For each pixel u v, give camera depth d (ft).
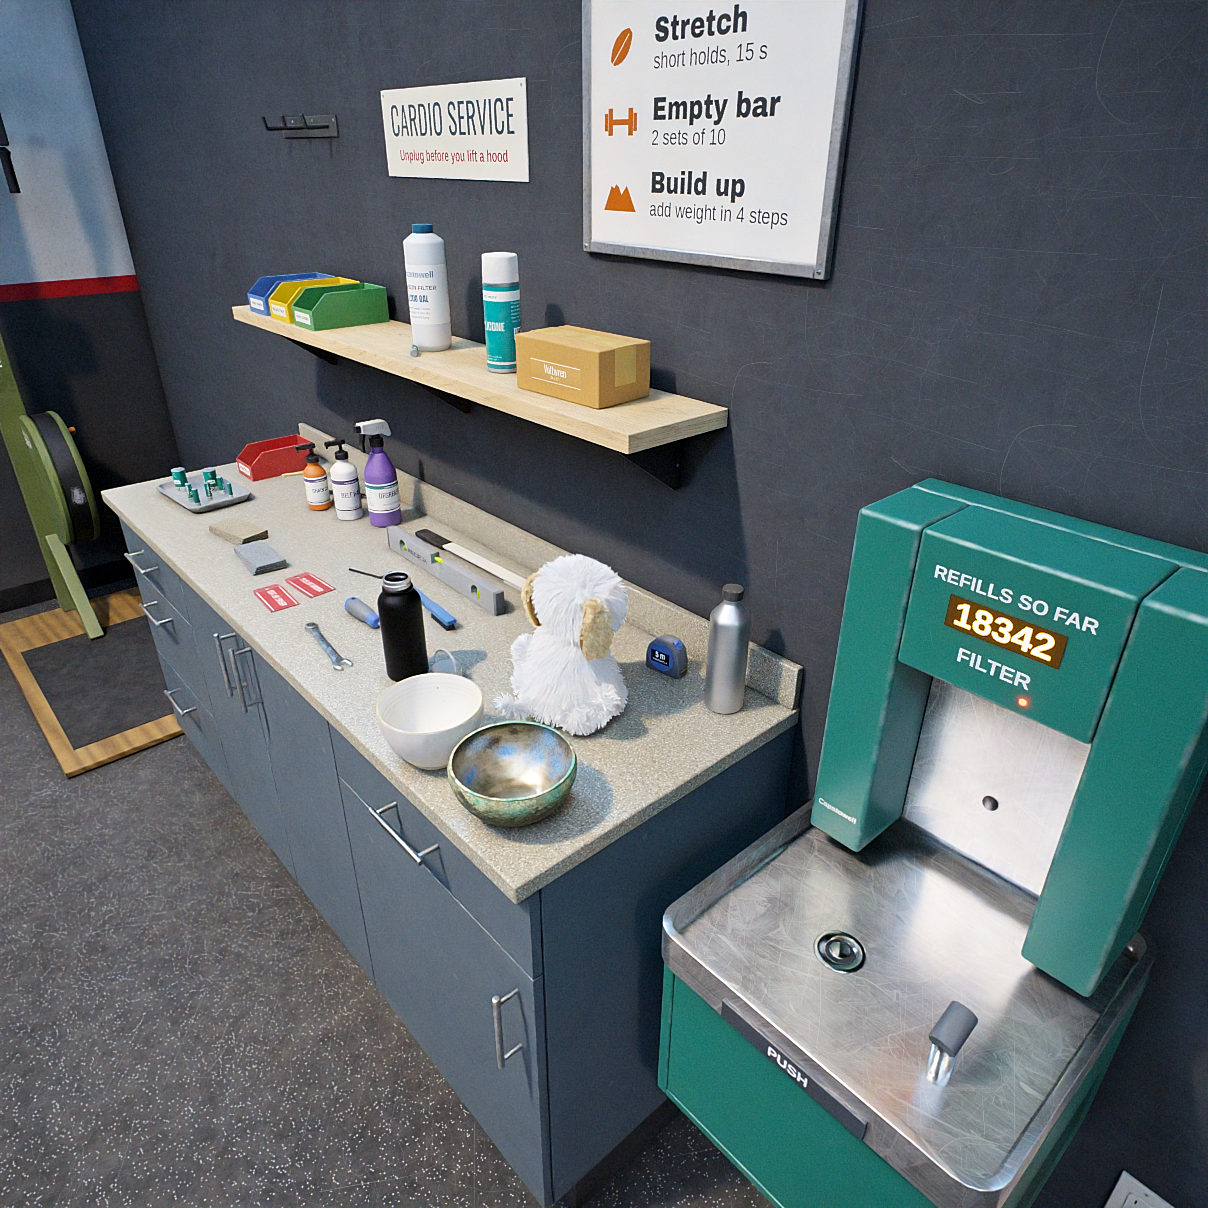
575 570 4.275
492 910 4.010
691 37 3.853
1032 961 3.405
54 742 9.041
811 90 3.508
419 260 5.326
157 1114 5.642
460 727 4.022
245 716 6.526
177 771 8.761
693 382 4.536
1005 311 3.238
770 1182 3.745
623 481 5.218
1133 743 2.832
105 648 10.732
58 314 10.968
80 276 10.982
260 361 9.034
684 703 4.727
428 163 5.677
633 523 5.271
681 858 4.424
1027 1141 2.812
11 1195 5.202
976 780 3.786
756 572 4.625
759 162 3.793
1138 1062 3.814
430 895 4.606
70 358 11.227
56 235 10.663
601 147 4.463
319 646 5.260
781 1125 3.538
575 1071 4.476
